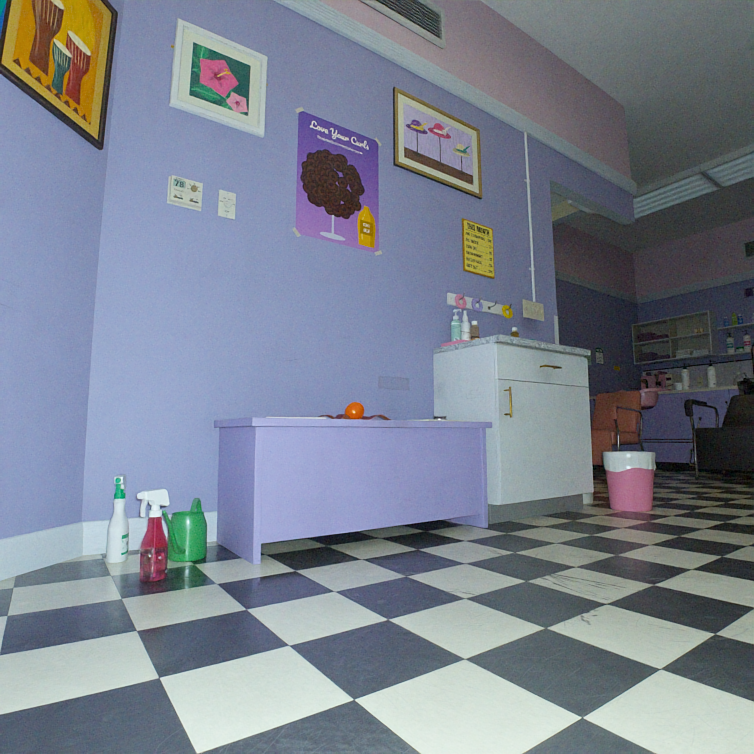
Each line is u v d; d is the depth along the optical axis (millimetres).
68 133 1569
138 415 1737
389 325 2436
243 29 2124
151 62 1876
